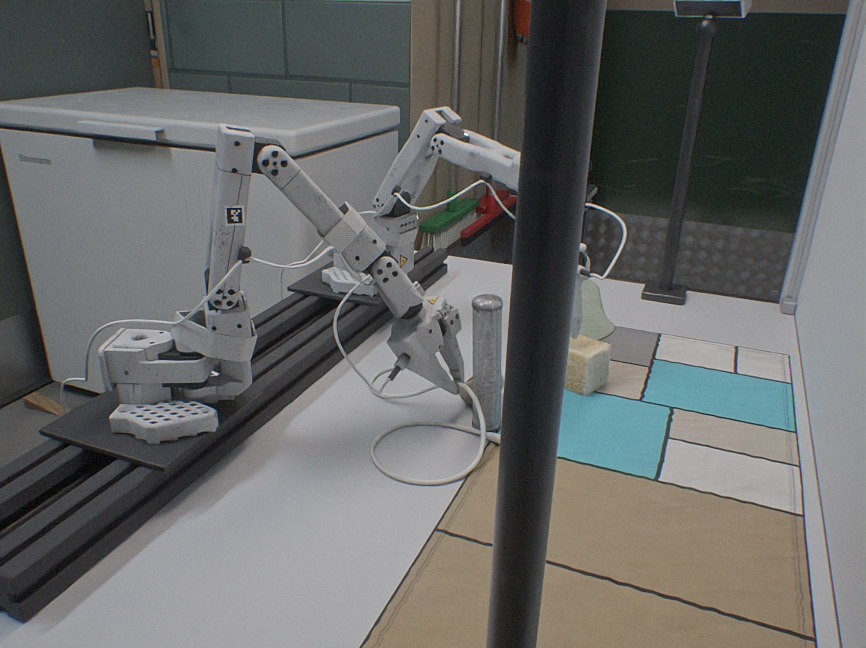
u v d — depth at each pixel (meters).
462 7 2.339
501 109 2.895
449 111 0.820
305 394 0.773
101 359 0.601
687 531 0.578
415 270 1.011
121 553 0.543
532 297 0.194
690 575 0.532
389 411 0.743
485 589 0.515
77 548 0.520
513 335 0.203
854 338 0.607
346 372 0.822
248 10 2.209
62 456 0.588
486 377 0.685
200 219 1.727
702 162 2.963
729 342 0.919
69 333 2.080
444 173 2.452
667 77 2.899
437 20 2.179
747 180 2.921
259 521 0.580
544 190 0.182
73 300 2.020
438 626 0.483
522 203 0.188
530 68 0.175
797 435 0.715
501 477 0.224
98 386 2.116
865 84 0.785
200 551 0.547
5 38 1.928
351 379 0.806
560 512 0.597
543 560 0.235
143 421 0.596
